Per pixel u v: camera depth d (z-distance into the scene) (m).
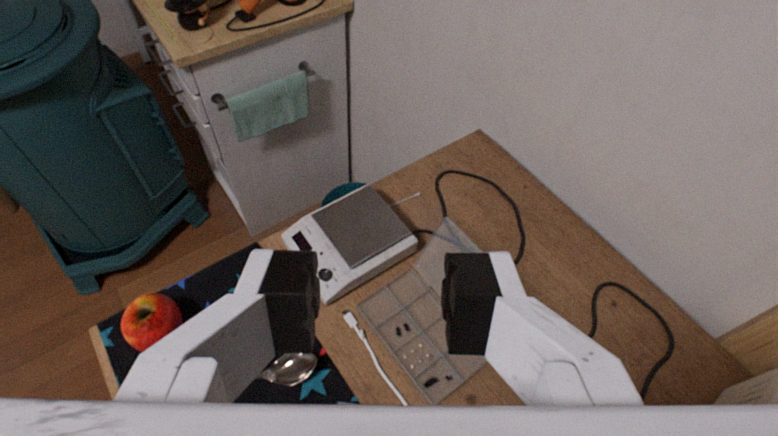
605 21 0.593
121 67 1.196
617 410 0.059
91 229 1.262
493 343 0.094
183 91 1.126
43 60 0.915
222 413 0.058
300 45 1.110
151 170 1.295
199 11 0.969
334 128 1.406
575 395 0.069
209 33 0.987
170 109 1.896
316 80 1.222
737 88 0.498
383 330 0.609
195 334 0.079
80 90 1.006
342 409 0.059
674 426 0.056
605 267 0.683
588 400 0.068
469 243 0.697
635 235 0.711
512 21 0.723
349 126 1.476
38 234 1.510
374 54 1.133
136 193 1.289
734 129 0.520
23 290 1.390
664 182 0.627
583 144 0.716
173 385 0.069
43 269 1.435
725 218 0.577
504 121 0.847
